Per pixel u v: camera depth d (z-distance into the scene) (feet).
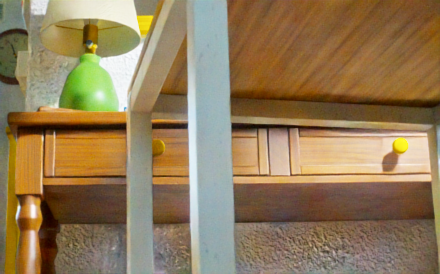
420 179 6.045
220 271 2.964
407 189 6.247
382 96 5.205
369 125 5.329
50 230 6.852
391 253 7.221
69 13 6.717
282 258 7.151
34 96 7.420
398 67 4.782
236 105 5.129
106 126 5.983
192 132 3.151
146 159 4.916
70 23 7.383
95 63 6.907
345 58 4.647
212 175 3.058
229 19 4.167
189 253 7.114
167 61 4.317
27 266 5.687
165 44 4.125
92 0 6.760
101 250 7.074
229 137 3.112
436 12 4.137
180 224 7.180
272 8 4.067
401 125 5.345
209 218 3.011
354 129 6.110
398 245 7.245
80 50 7.404
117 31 7.395
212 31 3.221
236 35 4.341
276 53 4.564
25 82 7.822
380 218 7.117
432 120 5.367
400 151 5.972
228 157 3.090
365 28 4.296
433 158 5.356
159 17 4.067
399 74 4.879
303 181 5.987
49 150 5.921
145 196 4.853
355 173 6.018
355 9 4.094
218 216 3.019
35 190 5.833
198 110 3.119
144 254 4.756
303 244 7.197
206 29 3.218
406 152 6.093
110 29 7.424
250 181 5.963
